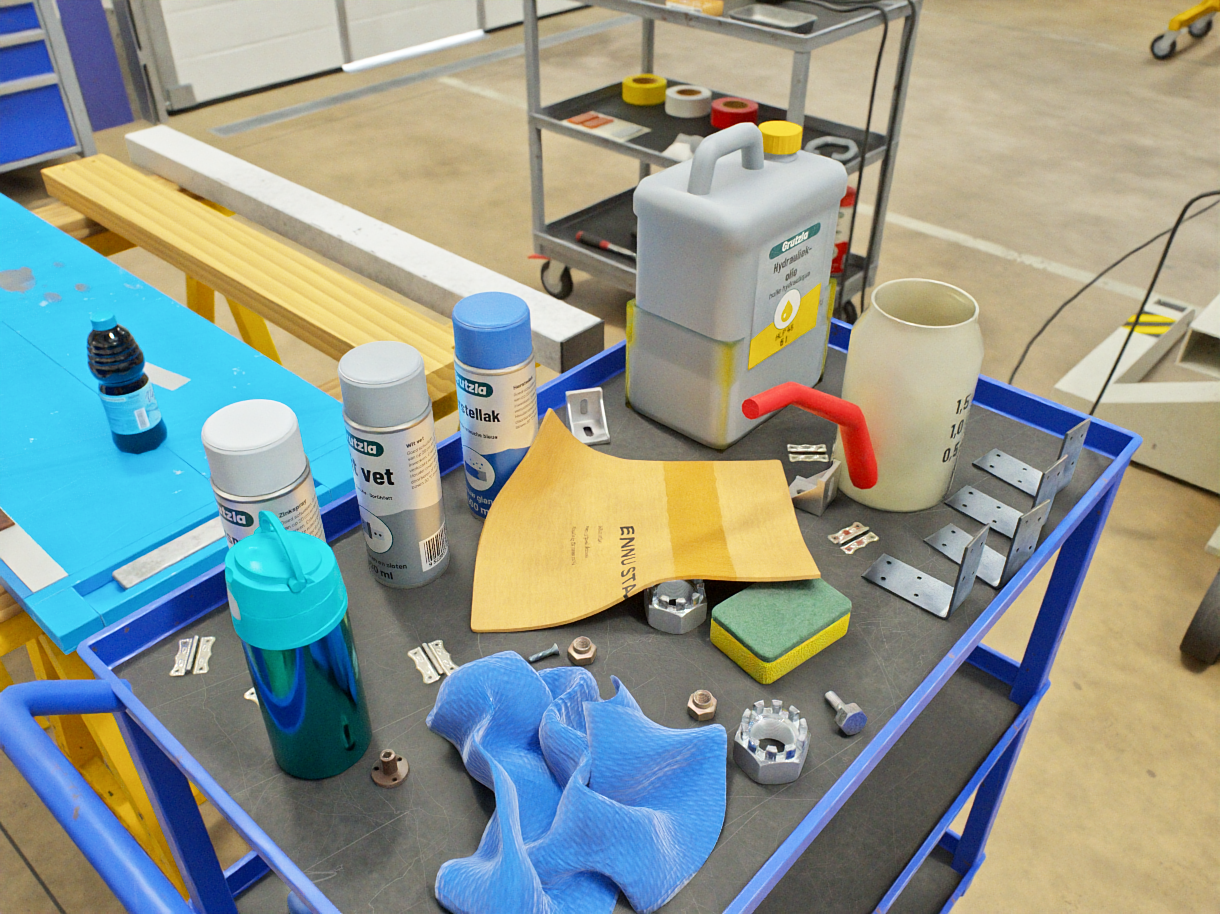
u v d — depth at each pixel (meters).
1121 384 2.500
